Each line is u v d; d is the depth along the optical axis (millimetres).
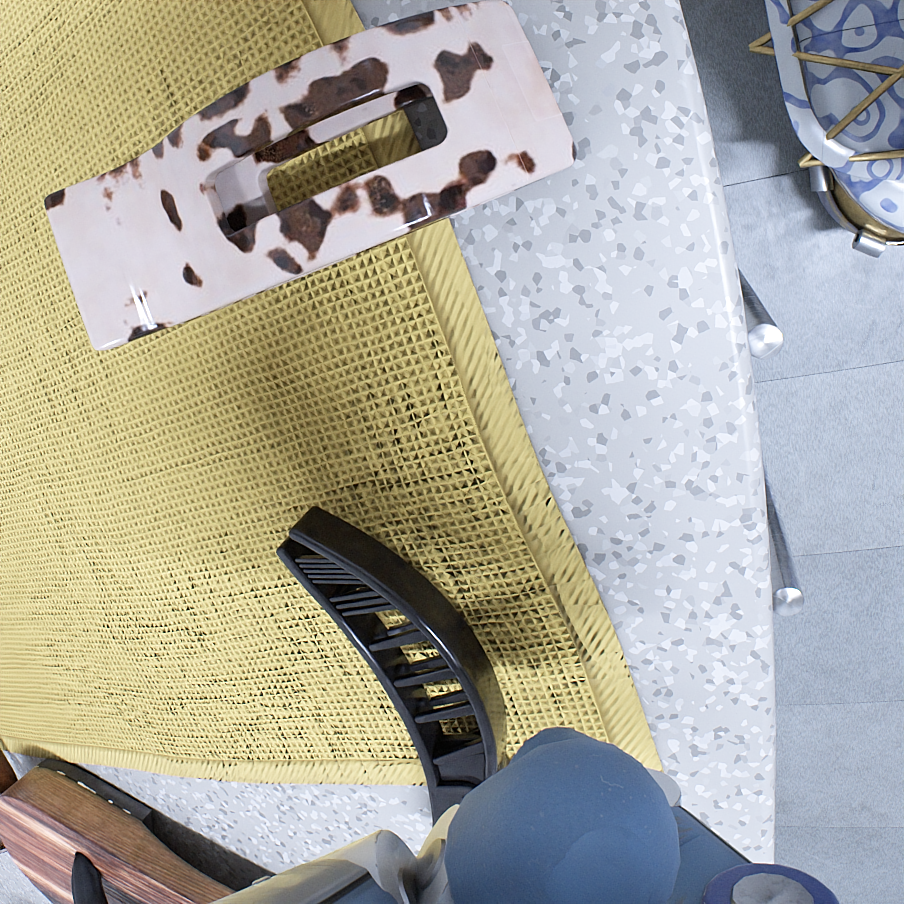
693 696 125
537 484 140
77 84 199
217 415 182
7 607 247
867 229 675
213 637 191
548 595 140
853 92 588
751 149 857
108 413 203
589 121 132
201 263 133
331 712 171
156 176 138
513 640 144
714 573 123
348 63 118
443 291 148
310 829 181
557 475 139
